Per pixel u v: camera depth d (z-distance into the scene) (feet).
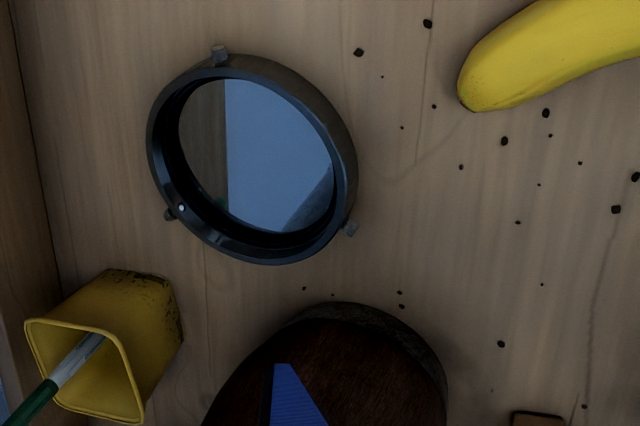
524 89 1.120
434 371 1.529
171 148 1.539
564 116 1.236
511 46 1.101
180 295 1.782
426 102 1.316
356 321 1.519
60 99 1.627
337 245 1.538
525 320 1.457
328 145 1.355
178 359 1.897
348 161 1.387
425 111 1.325
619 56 1.049
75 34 1.528
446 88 1.290
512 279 1.423
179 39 1.441
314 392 1.348
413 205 1.426
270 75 1.346
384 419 1.347
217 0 1.371
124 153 1.633
